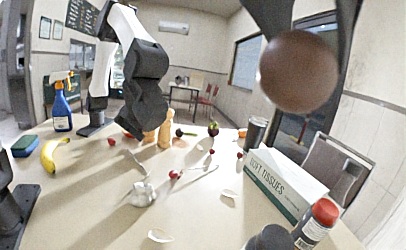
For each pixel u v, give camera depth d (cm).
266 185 32.7
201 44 447.6
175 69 468.1
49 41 136.0
